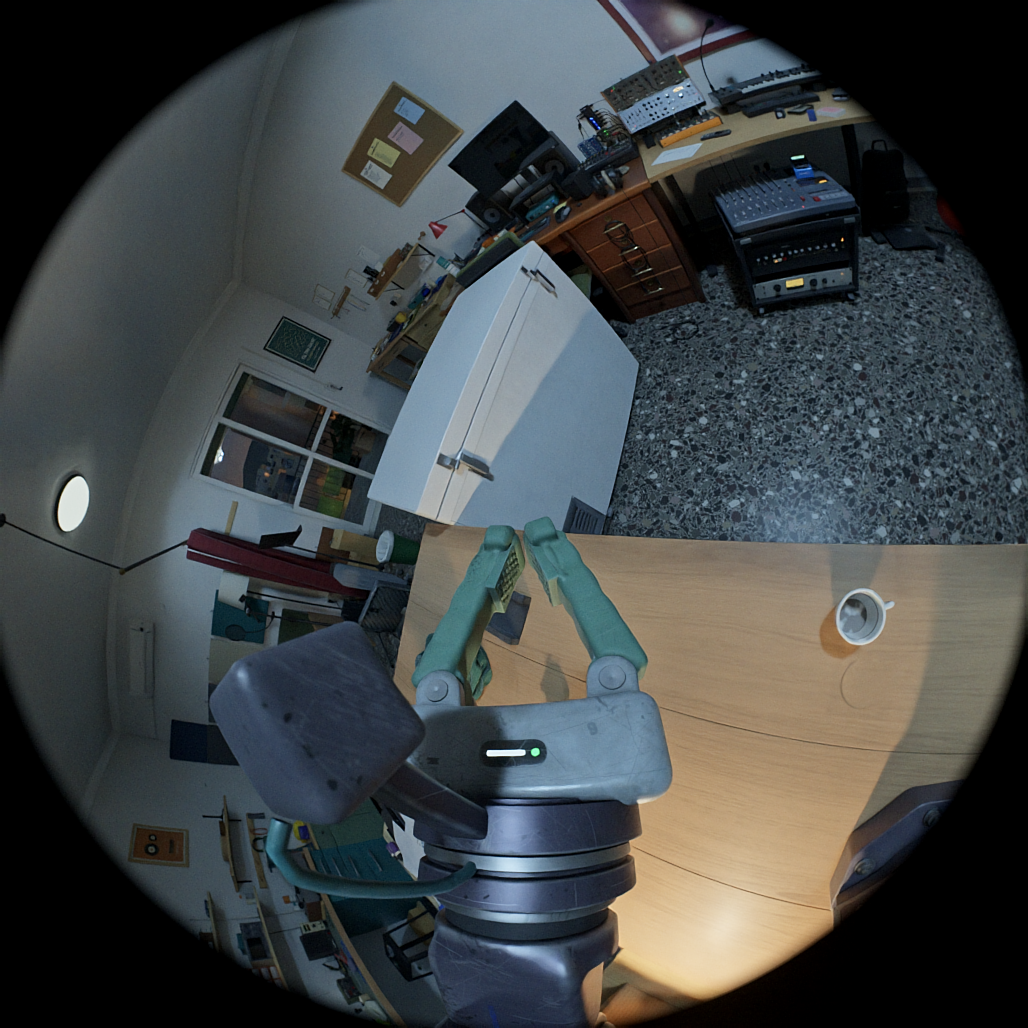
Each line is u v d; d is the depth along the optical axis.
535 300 0.956
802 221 0.519
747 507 0.950
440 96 0.777
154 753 1.248
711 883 0.176
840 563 0.246
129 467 1.526
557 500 1.115
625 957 0.158
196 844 0.741
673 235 0.956
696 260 1.329
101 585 1.229
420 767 0.069
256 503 2.615
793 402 0.875
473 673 0.582
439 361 1.099
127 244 0.503
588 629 0.114
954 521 0.346
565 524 1.154
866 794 0.112
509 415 0.937
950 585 0.123
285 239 1.774
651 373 1.412
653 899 0.207
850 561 0.237
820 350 0.795
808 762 0.188
